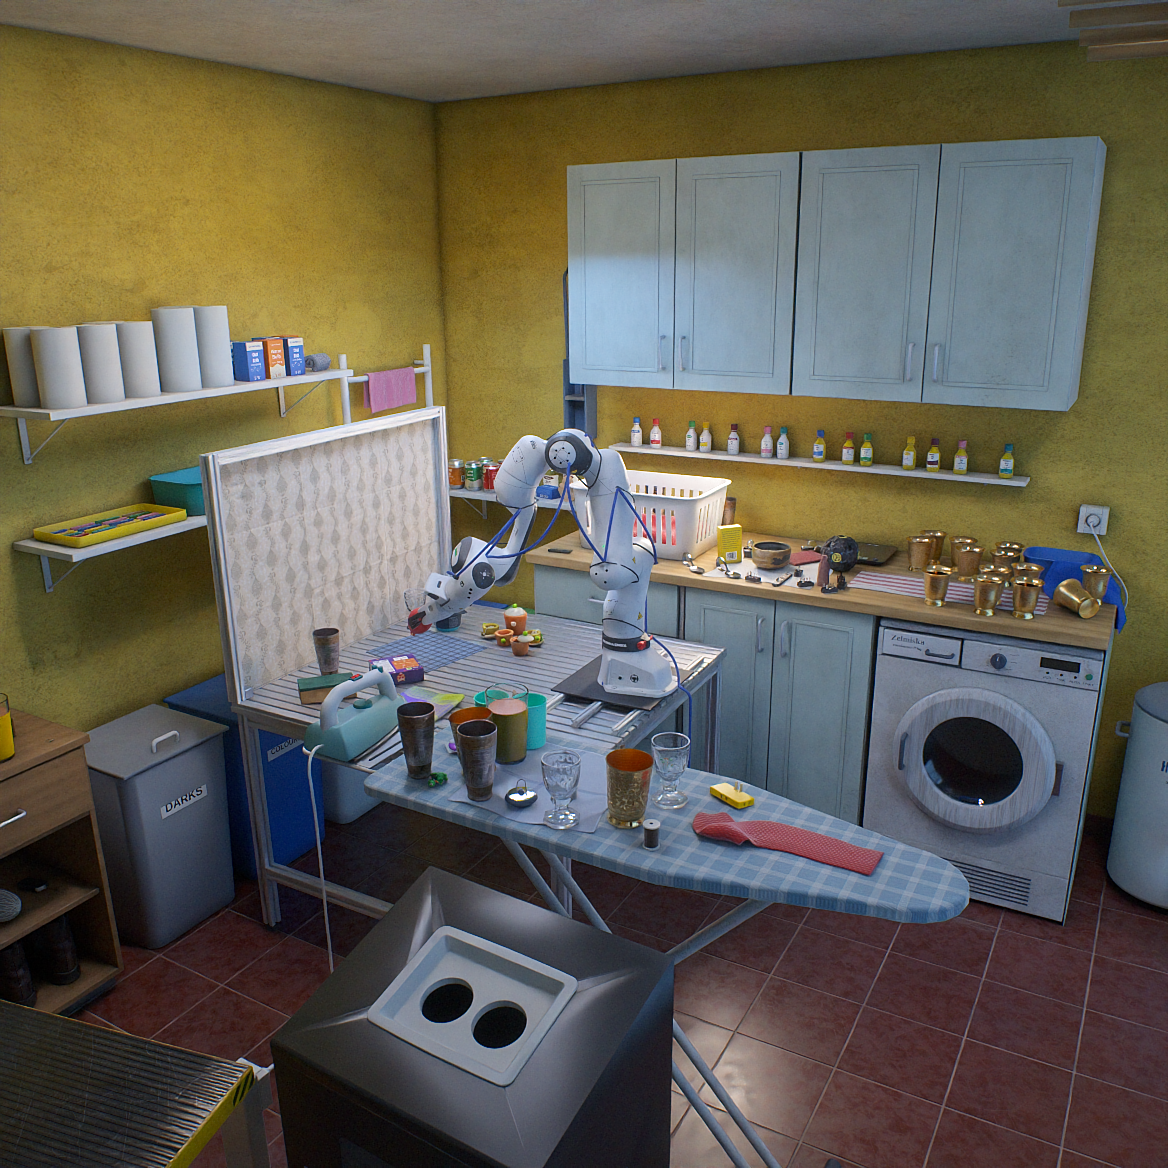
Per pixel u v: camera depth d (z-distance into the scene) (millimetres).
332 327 3659
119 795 2745
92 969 2719
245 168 3225
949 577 2918
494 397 4176
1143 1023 2576
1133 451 3075
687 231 3259
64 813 2497
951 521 3402
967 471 3334
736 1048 2529
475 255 4043
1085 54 2864
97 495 2939
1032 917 3012
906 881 1676
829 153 2982
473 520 4395
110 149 2814
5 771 2340
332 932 2995
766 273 3169
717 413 3715
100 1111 1539
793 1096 2377
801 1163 2195
